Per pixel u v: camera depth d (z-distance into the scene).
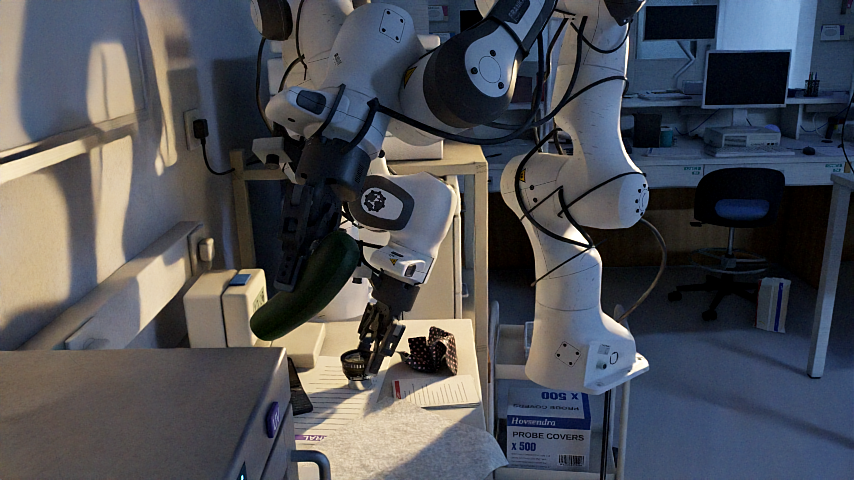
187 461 0.508
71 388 0.618
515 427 2.227
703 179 3.548
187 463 0.505
